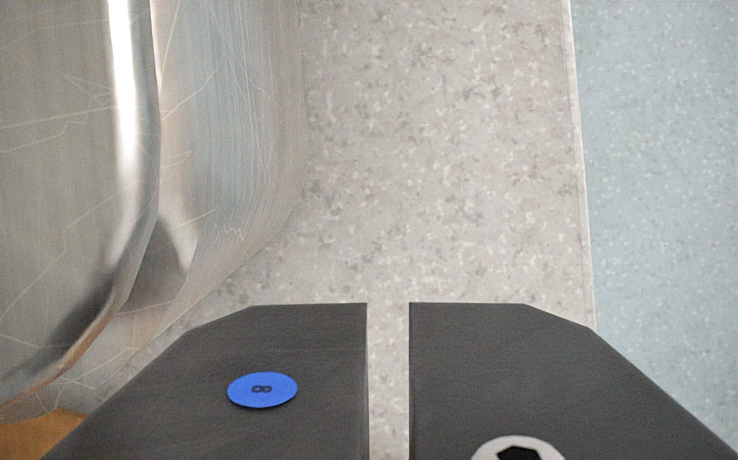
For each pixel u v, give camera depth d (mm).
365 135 263
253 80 157
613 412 78
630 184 1139
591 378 82
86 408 271
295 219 265
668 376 1157
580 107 1133
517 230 264
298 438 75
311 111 263
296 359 86
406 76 262
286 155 200
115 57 94
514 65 261
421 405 79
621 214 1142
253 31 162
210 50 121
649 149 1135
